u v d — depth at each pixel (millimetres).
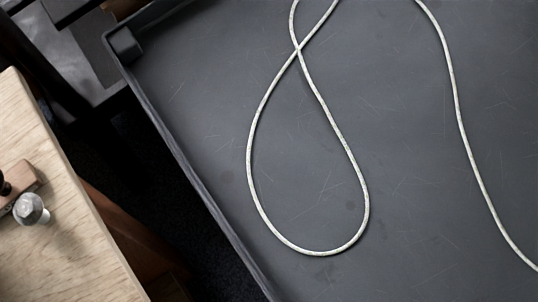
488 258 589
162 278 1203
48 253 555
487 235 595
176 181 1481
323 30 665
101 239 556
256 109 645
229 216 616
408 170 618
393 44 656
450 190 610
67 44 1152
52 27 1165
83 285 545
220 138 639
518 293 577
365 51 656
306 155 628
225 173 628
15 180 557
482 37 653
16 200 533
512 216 598
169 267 1200
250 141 632
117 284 544
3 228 564
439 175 615
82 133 1153
